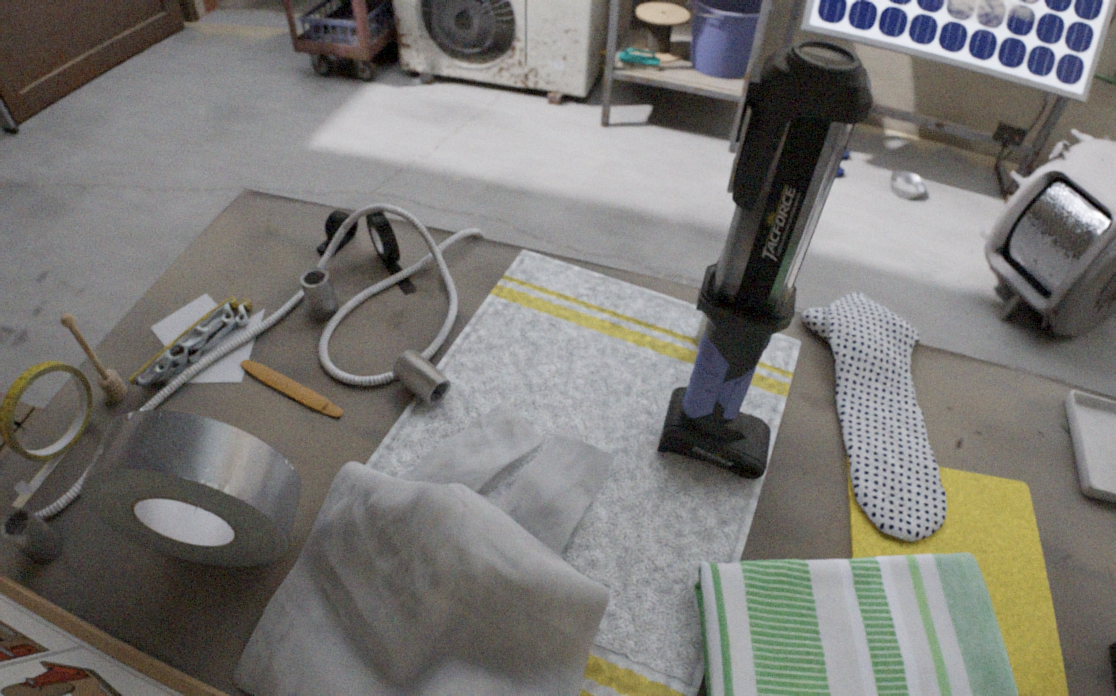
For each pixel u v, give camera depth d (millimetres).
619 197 2148
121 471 384
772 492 551
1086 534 524
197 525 474
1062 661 451
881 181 2274
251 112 2481
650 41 2315
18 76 2415
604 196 2149
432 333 656
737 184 365
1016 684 442
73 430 561
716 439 538
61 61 2564
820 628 464
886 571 491
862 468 553
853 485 547
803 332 669
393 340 649
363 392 608
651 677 450
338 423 585
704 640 458
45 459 531
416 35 2482
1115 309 1767
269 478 431
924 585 484
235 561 486
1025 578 496
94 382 606
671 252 1981
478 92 2576
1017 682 442
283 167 2233
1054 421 603
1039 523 532
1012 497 545
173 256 1934
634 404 602
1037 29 1723
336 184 2169
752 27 2080
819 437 588
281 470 444
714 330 456
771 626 462
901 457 561
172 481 391
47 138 2404
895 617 468
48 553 480
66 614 444
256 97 2558
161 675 424
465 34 2538
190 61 2798
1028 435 592
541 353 637
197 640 457
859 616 468
